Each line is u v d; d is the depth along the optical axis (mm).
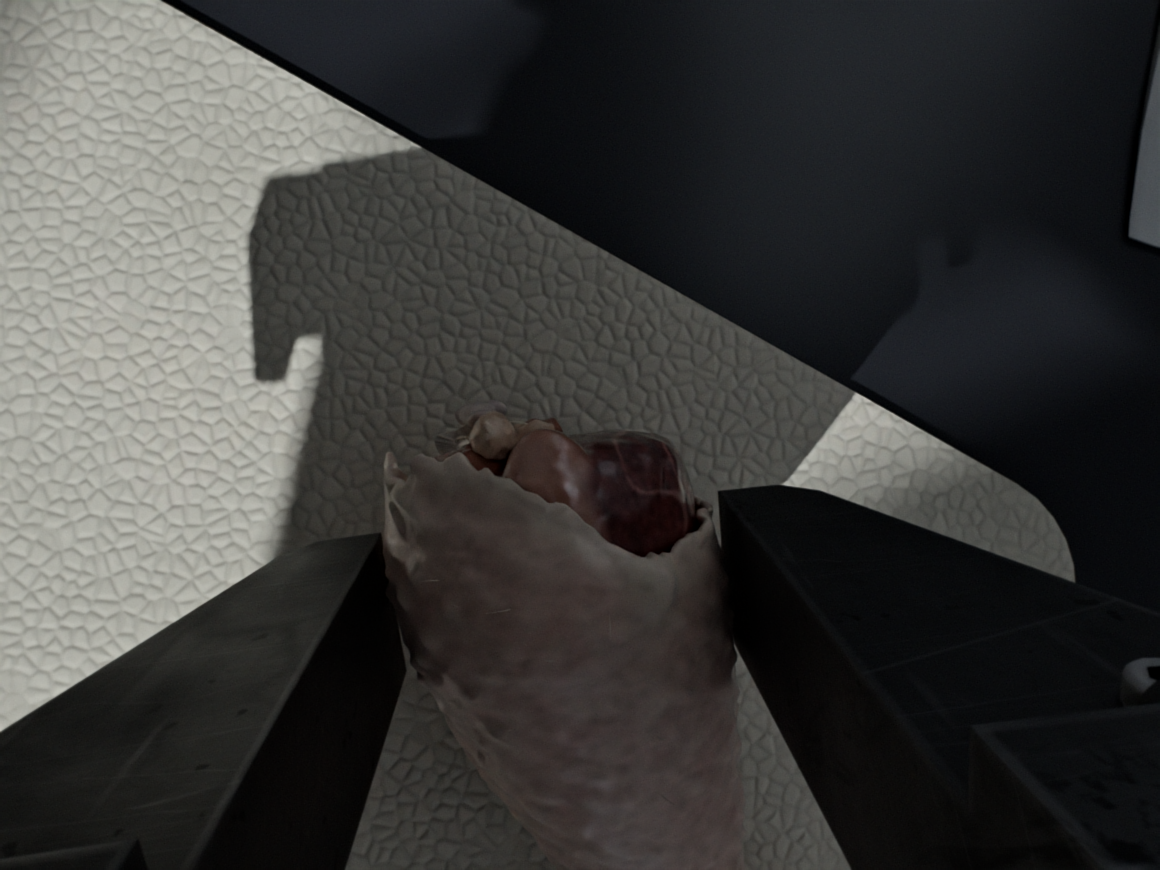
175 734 69
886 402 158
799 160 159
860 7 161
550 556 91
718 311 156
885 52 161
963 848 51
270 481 143
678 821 103
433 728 143
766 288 157
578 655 91
